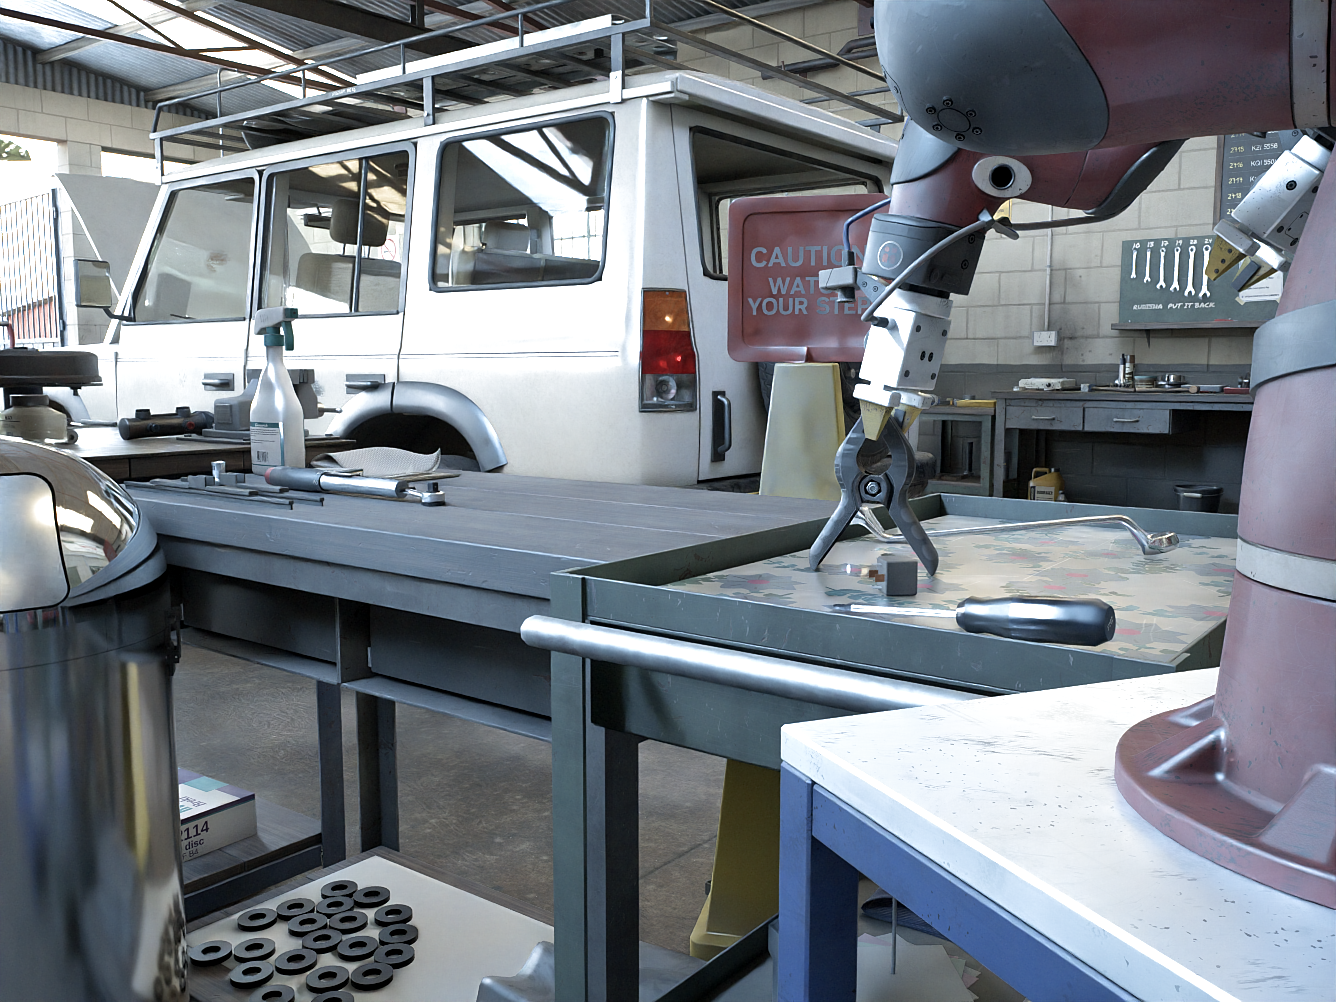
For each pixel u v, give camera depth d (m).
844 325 1.776
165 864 1.417
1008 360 6.973
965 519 1.369
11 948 1.255
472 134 3.577
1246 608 0.392
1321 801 0.346
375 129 3.895
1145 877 0.345
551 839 2.529
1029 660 0.656
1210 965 0.294
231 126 4.483
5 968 1.254
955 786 0.419
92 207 5.505
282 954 1.701
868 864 0.433
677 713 0.856
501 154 4.611
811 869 0.476
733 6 7.712
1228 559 1.086
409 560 1.212
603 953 1.095
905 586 0.910
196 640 1.630
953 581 0.975
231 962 1.697
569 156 4.648
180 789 2.172
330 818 2.173
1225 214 6.163
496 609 1.149
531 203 5.509
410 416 4.046
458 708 1.307
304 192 5.179
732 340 1.816
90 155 10.252
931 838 0.391
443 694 1.363
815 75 7.588
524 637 0.770
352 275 4.519
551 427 3.354
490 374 3.493
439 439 4.145
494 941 1.759
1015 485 6.954
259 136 4.656
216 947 1.727
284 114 4.405
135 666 1.348
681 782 2.876
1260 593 0.383
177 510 1.484
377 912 1.831
